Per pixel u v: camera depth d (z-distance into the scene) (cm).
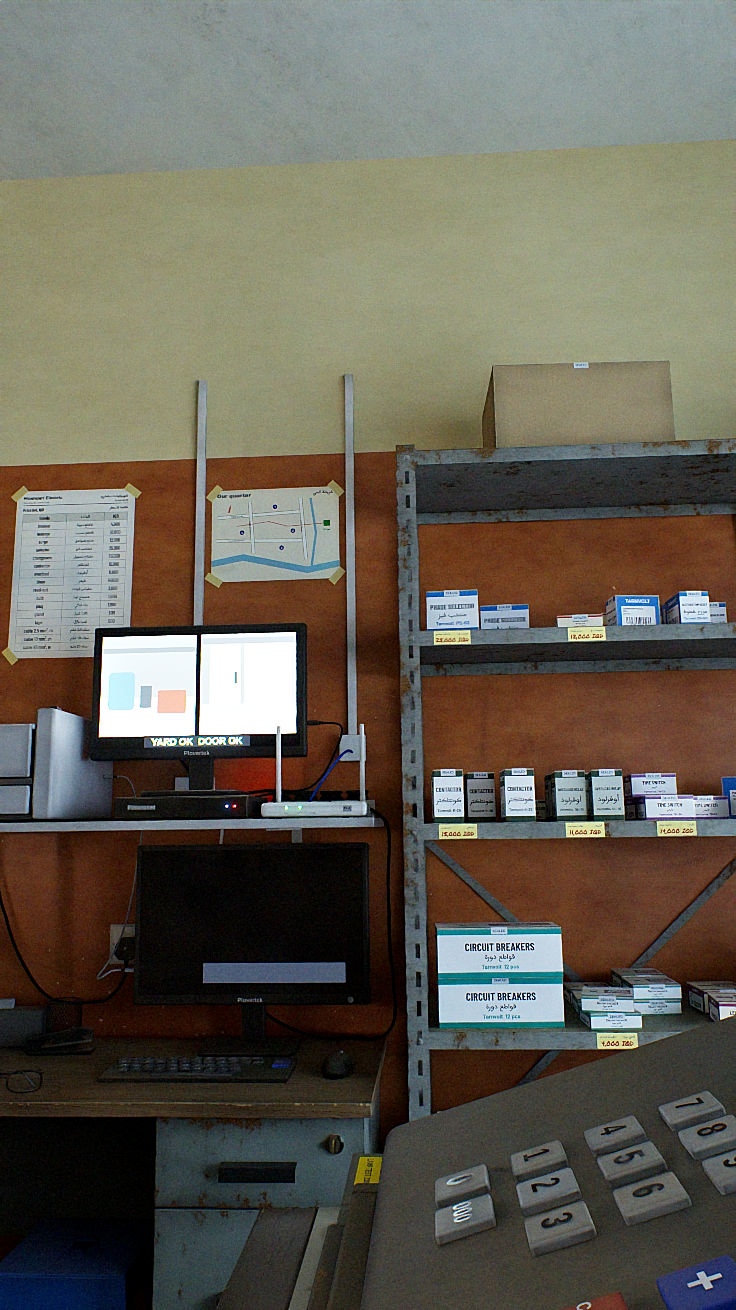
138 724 196.5
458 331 235.7
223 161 245.8
